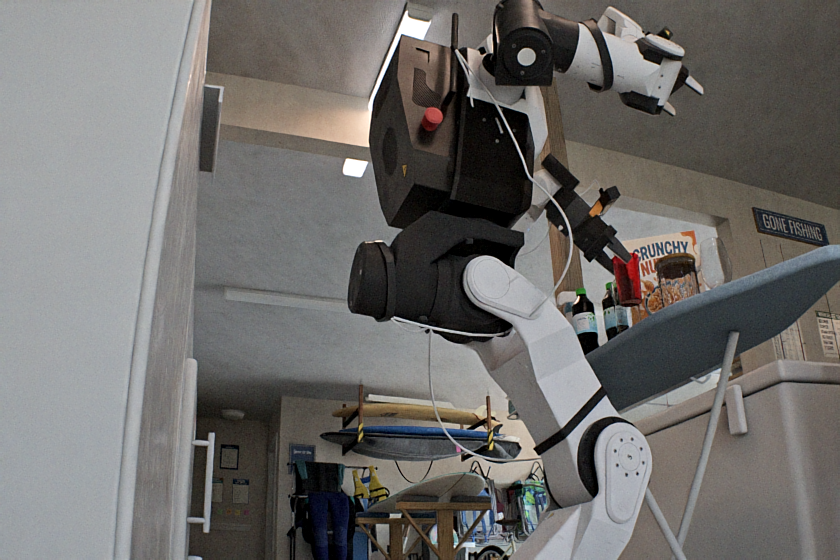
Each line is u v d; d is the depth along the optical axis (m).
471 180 1.128
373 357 6.787
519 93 1.181
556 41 1.097
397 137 1.173
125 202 0.487
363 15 2.724
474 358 6.893
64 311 0.442
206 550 8.410
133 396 0.439
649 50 1.119
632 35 1.322
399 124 1.160
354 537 7.210
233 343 6.343
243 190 3.923
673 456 2.015
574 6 2.688
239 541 8.598
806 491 1.520
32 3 0.520
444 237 1.107
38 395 0.416
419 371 7.253
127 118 0.512
